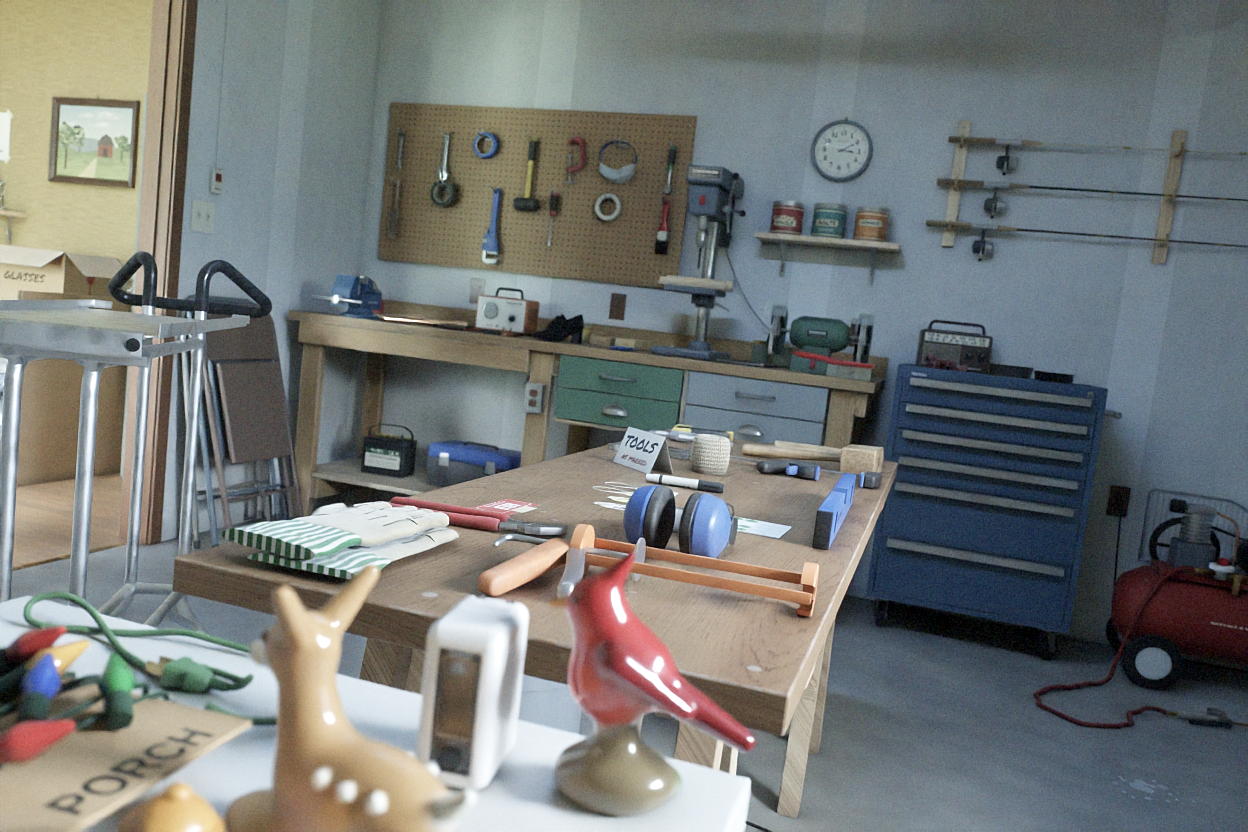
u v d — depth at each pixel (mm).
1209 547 3329
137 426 2285
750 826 2070
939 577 3508
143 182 3552
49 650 567
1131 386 3694
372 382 4640
